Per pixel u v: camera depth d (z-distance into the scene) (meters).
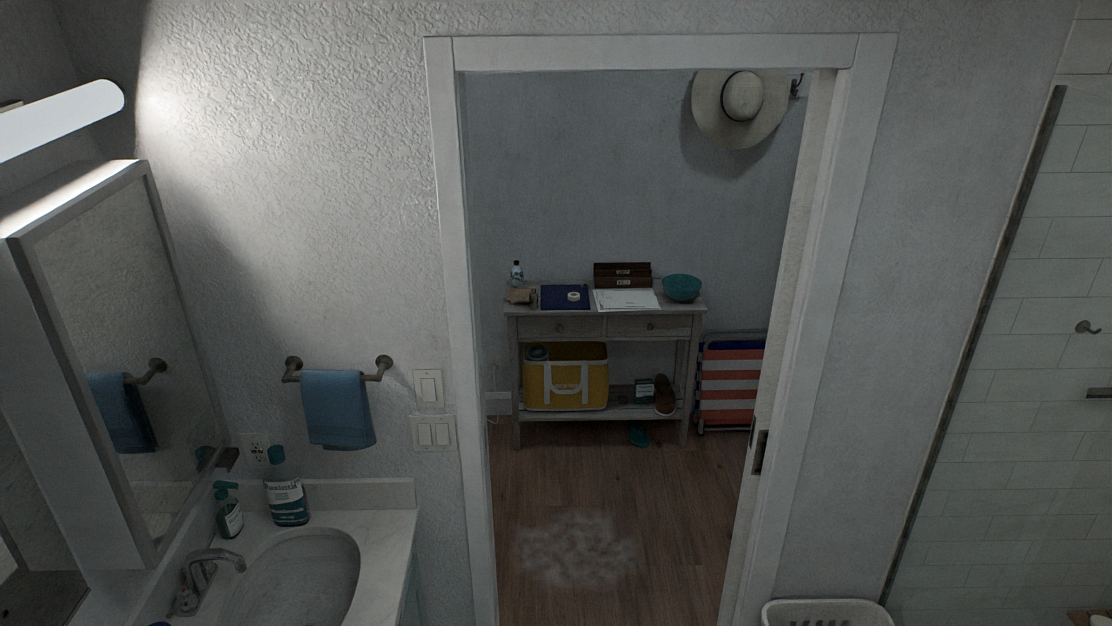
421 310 1.648
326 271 1.594
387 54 1.363
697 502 3.177
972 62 1.386
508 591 2.757
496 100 2.948
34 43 1.263
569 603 2.706
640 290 3.247
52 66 1.309
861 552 2.077
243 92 1.395
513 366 3.240
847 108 1.415
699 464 3.401
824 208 1.524
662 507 3.151
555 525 3.060
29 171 1.247
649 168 3.104
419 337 1.685
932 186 1.513
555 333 3.155
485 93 2.933
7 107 1.168
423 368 1.729
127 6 1.314
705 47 1.353
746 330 3.481
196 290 1.613
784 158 3.090
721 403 3.517
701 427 3.552
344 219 1.532
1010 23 1.351
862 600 2.110
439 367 1.728
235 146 1.449
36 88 1.267
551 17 1.334
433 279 1.608
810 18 1.342
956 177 1.504
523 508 3.151
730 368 3.467
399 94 1.401
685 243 3.287
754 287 3.408
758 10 1.333
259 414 1.792
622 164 3.093
